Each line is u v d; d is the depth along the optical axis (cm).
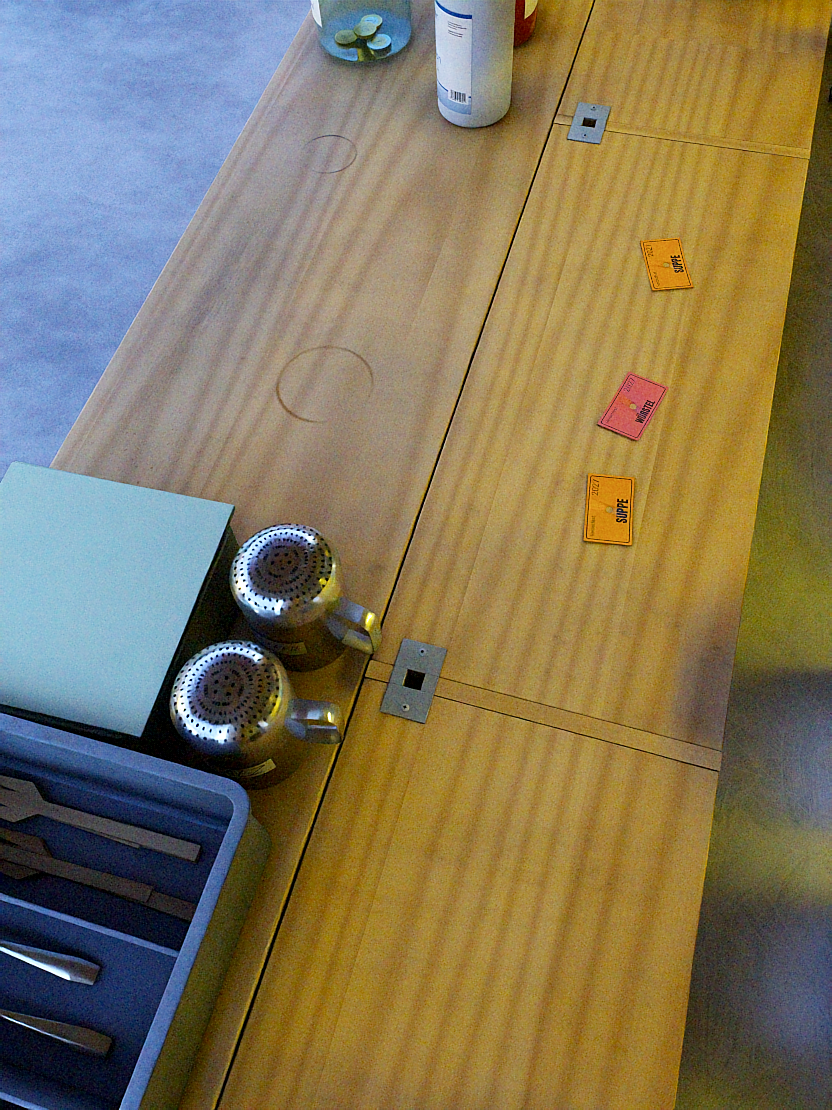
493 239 82.1
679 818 57.1
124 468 71.9
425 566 66.5
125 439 73.3
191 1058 50.8
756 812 62.0
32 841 57.4
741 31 94.5
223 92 245.6
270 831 57.9
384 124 90.3
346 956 54.2
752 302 77.1
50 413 196.1
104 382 76.2
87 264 217.1
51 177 232.4
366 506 69.2
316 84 93.8
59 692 54.9
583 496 68.7
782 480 74.4
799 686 66.0
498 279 79.9
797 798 62.3
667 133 87.7
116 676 55.2
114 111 243.8
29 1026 51.5
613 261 80.1
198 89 246.7
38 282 214.9
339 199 85.5
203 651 53.8
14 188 231.0
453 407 73.4
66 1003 53.4
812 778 62.9
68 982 53.9
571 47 94.6
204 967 49.1
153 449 72.7
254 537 57.3
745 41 93.7
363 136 89.6
